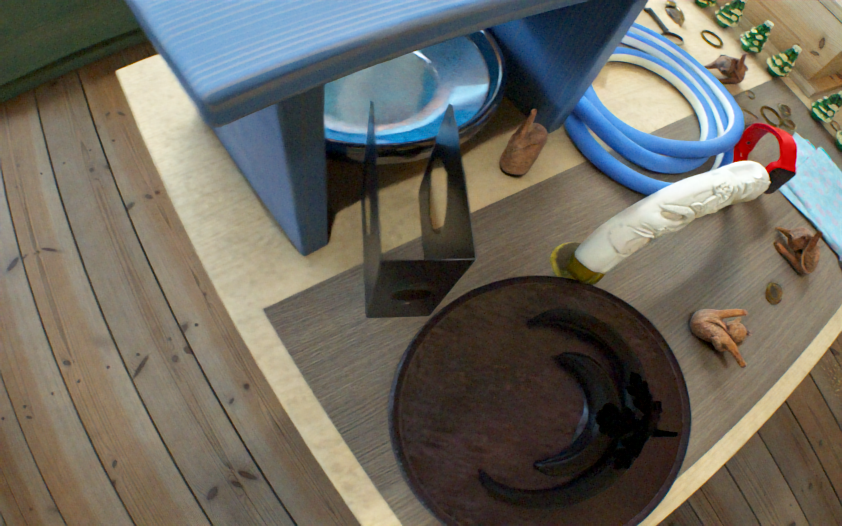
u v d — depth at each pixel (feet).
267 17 0.499
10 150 3.462
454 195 0.848
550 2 0.629
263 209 1.155
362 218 1.137
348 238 1.151
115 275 3.183
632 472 0.967
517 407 1.001
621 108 1.444
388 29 0.514
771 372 1.143
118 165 3.520
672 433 1.005
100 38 3.642
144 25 0.509
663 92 1.512
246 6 0.504
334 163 1.228
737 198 0.980
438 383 1.003
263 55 0.474
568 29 1.030
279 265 1.105
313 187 0.831
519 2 0.590
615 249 1.019
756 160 1.452
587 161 1.330
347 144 1.025
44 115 3.631
